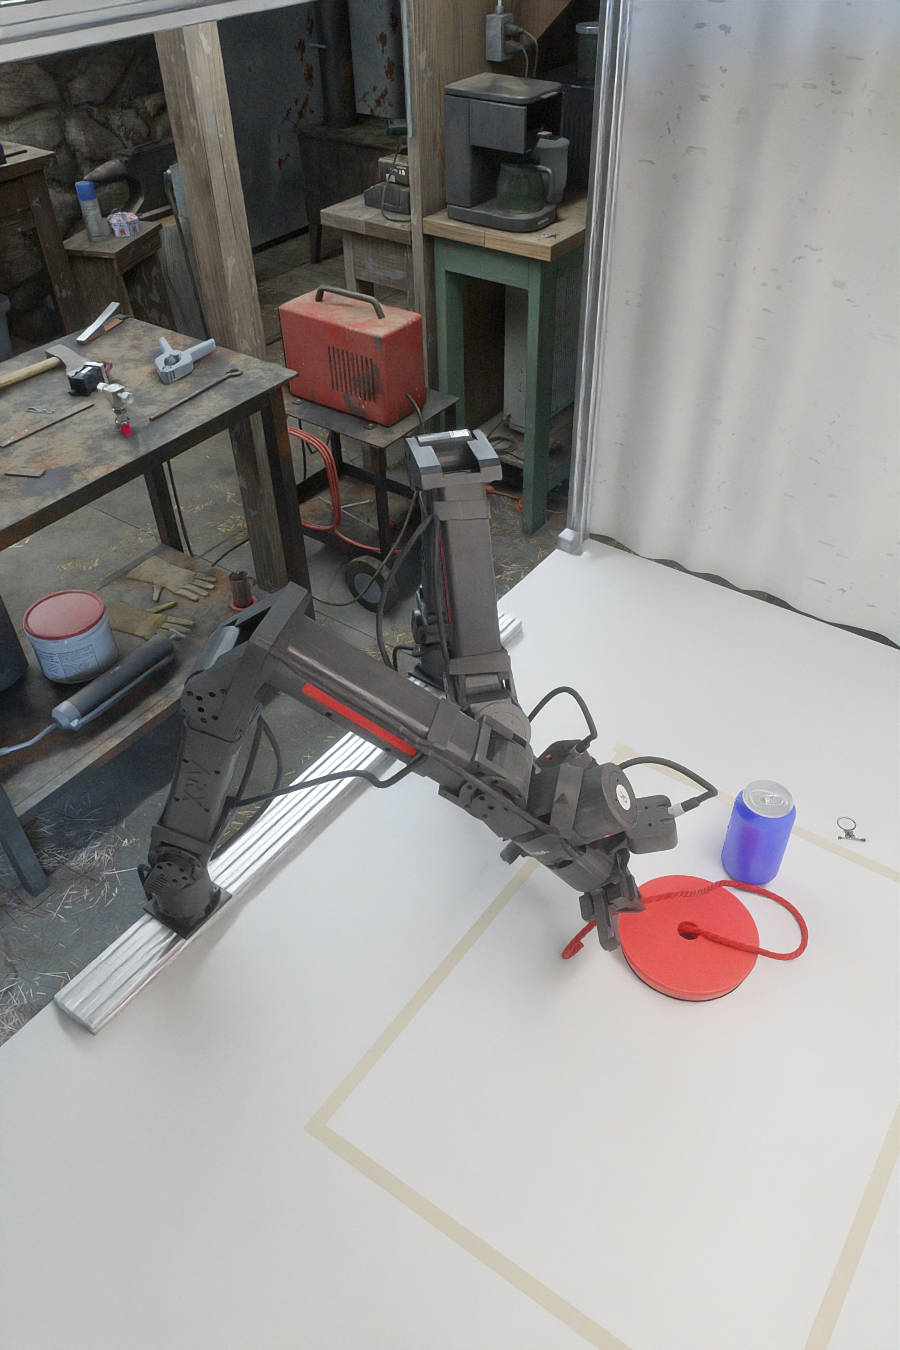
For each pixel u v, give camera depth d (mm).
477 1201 889
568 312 3188
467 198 2637
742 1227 870
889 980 1048
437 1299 832
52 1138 937
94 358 2239
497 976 1059
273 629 783
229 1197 895
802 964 1064
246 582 2497
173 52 1935
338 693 786
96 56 4161
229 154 2084
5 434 1974
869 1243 859
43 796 2082
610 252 1363
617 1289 835
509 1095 962
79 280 3809
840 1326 813
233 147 2086
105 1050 1003
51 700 2305
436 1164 914
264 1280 845
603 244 1340
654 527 1594
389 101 5225
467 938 1094
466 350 3156
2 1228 879
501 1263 851
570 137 2798
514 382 3196
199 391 2090
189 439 2030
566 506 3329
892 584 1421
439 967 1068
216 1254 860
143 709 2277
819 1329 811
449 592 1065
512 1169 910
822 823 1209
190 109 1990
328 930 1105
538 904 1127
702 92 1195
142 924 1092
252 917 1120
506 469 3426
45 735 2219
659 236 1331
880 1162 909
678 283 1344
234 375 2151
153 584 2637
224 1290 839
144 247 3849
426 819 1223
